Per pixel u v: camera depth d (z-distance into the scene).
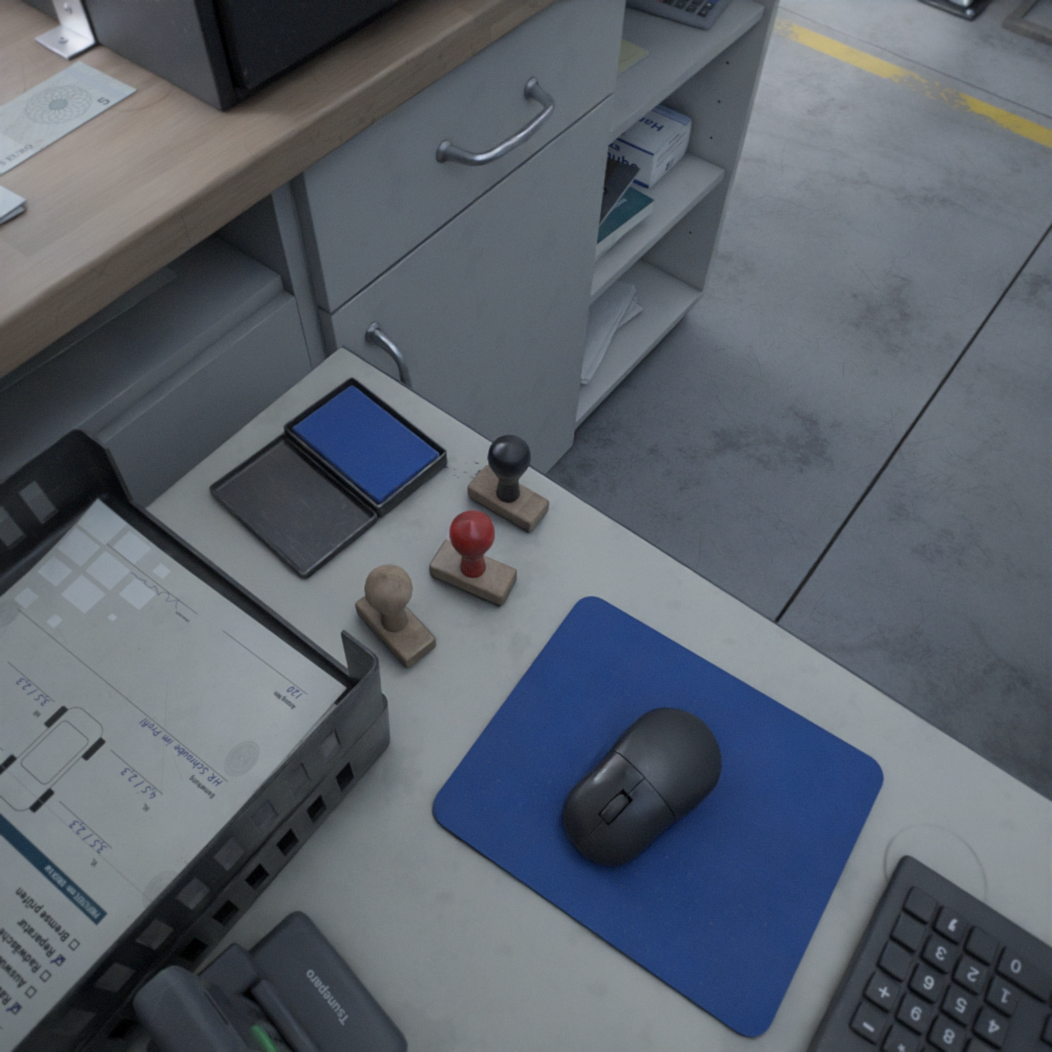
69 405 0.715
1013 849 0.577
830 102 2.264
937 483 1.649
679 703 0.619
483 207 0.943
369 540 0.686
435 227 0.893
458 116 0.828
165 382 0.753
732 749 0.603
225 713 0.537
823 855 0.568
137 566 0.586
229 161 0.636
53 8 0.714
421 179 0.834
